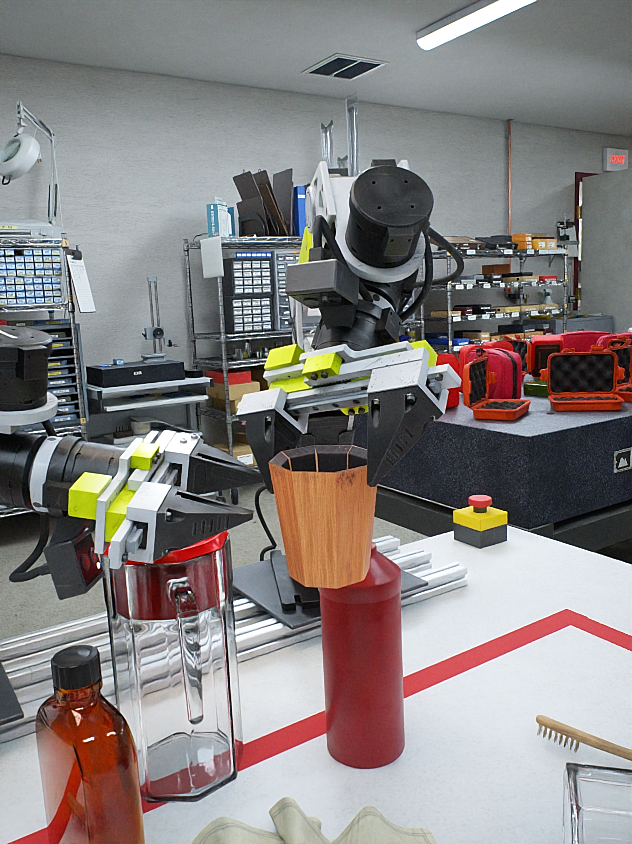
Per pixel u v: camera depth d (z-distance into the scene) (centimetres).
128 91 424.6
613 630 93.7
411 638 94.1
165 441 59.1
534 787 65.0
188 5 333.9
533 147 613.4
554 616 98.4
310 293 52.7
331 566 52.6
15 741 75.6
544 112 570.4
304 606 95.8
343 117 507.2
